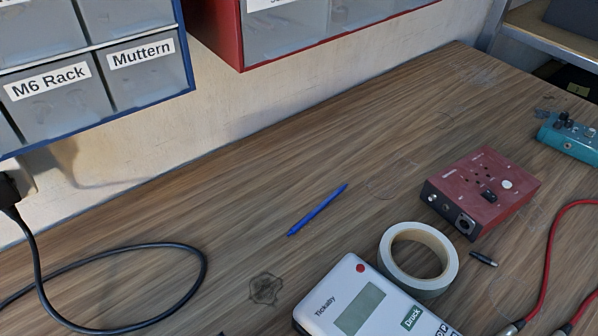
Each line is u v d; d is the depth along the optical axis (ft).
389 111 2.505
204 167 2.051
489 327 1.503
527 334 1.490
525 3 3.854
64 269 1.564
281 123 2.356
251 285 1.579
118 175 1.852
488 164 1.962
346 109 2.496
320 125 2.362
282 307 1.519
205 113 1.989
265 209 1.868
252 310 1.503
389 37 2.693
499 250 1.767
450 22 3.149
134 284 1.555
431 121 2.451
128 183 1.921
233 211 1.849
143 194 1.896
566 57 3.224
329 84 2.549
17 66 0.886
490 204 1.766
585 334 1.501
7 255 1.616
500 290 1.621
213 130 2.096
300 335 1.416
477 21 3.470
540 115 2.546
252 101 2.165
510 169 1.944
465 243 1.785
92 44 0.975
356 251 1.723
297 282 1.600
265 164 2.092
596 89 4.965
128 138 1.770
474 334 1.480
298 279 1.610
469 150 2.266
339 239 1.765
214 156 2.116
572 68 5.338
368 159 2.164
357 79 2.733
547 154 2.277
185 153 2.058
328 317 1.340
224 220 1.808
